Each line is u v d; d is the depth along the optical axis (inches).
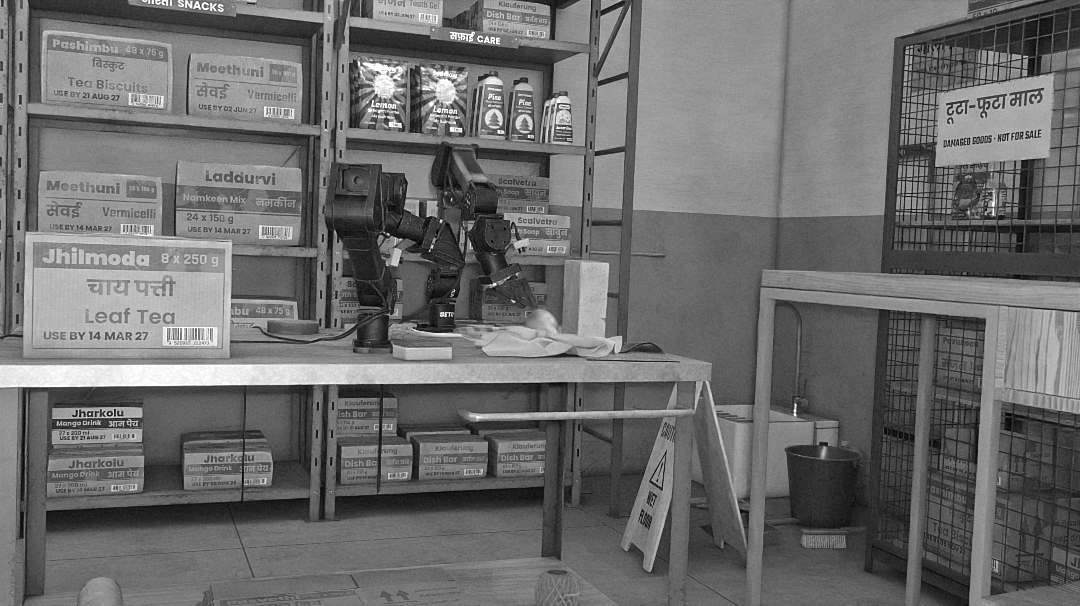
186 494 143.58
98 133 155.61
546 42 157.92
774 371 197.81
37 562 90.73
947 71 157.16
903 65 131.21
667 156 188.91
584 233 161.85
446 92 155.27
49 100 135.73
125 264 69.11
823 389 183.84
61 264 67.72
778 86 196.16
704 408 136.84
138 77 139.45
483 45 164.03
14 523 65.57
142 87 139.72
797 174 192.21
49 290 67.58
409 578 93.10
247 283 164.42
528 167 179.69
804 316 189.38
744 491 173.70
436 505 161.59
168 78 140.89
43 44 135.06
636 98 156.37
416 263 173.78
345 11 141.09
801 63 191.77
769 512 165.70
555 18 177.47
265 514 152.52
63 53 135.94
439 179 97.48
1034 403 64.53
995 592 115.64
